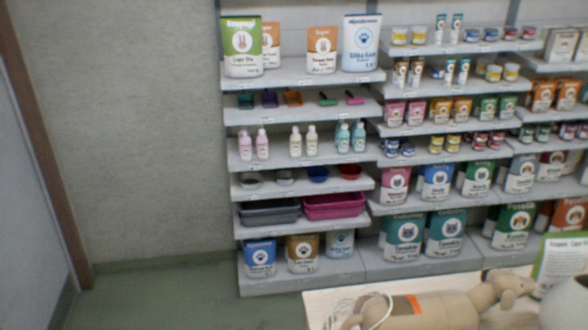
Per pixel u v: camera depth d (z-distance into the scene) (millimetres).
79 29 2381
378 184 3072
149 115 2678
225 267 3267
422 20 2612
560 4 2695
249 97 2544
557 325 1464
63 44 2406
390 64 2718
